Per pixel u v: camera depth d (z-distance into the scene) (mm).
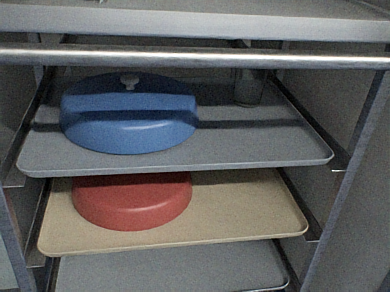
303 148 663
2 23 391
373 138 685
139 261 854
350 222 767
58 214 715
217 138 667
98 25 411
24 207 980
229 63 381
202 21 430
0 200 521
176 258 871
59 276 790
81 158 577
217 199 795
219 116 742
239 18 436
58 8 393
